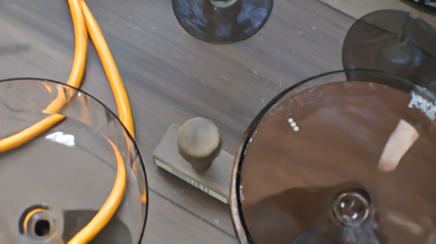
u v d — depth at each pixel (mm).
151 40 515
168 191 478
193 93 501
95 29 510
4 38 517
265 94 501
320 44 513
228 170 464
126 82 505
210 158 427
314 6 523
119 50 513
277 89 502
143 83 504
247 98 500
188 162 433
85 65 509
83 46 504
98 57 511
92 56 511
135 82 504
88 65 509
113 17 522
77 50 503
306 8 523
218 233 469
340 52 511
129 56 511
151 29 518
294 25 518
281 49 512
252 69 507
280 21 519
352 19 519
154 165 484
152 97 501
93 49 513
